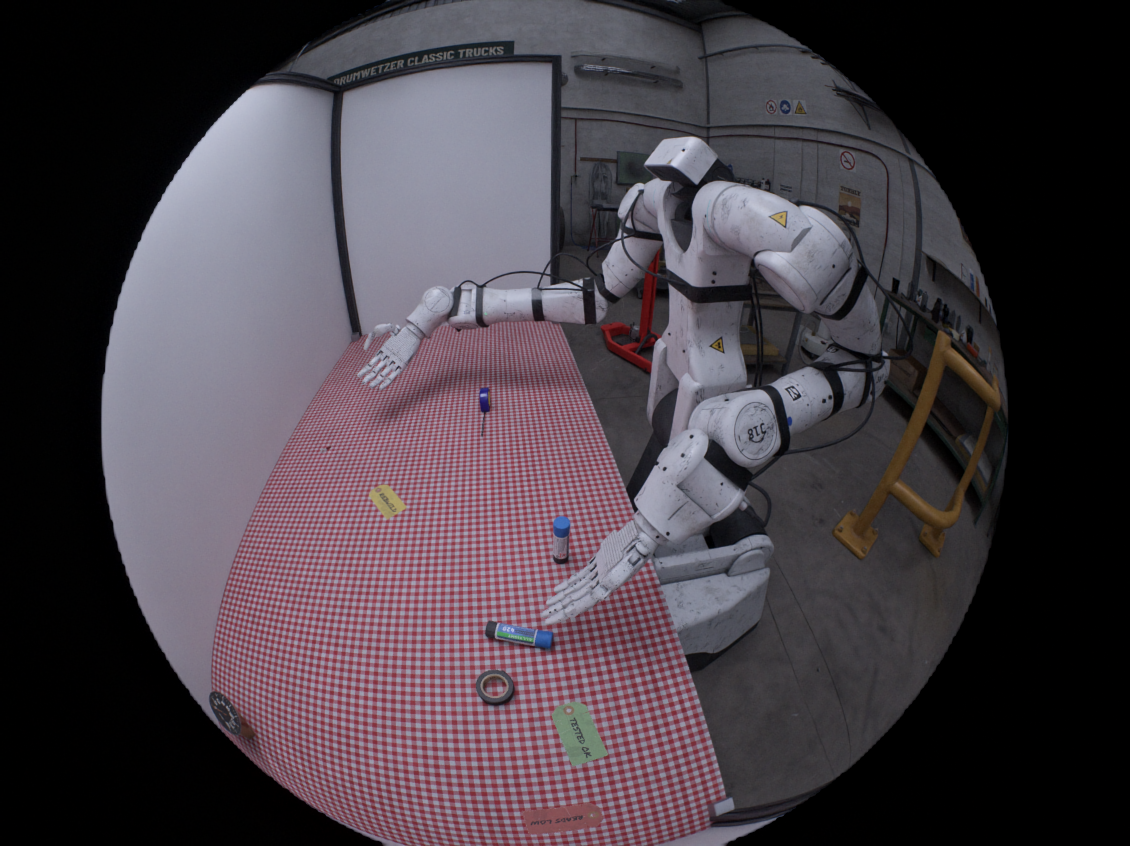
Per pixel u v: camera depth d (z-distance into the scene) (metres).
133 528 0.244
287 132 0.626
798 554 1.416
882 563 1.284
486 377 1.127
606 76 4.675
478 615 0.544
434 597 0.564
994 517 0.968
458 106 0.982
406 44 3.640
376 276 1.302
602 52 4.205
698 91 4.858
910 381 2.255
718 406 0.451
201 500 0.484
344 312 1.294
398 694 0.422
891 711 0.584
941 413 1.937
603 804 0.297
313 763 0.278
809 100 2.617
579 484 0.781
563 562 0.625
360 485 0.761
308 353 1.009
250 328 0.687
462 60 0.845
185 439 0.453
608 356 2.875
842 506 1.615
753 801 0.562
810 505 1.643
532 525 0.694
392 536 0.659
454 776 0.327
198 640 0.340
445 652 0.488
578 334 3.201
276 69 2.441
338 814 0.186
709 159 0.437
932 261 1.868
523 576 0.606
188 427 0.465
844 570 1.305
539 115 1.045
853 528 1.433
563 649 0.501
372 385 0.841
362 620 0.514
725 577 0.961
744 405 0.404
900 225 2.237
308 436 0.891
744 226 0.378
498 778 0.332
